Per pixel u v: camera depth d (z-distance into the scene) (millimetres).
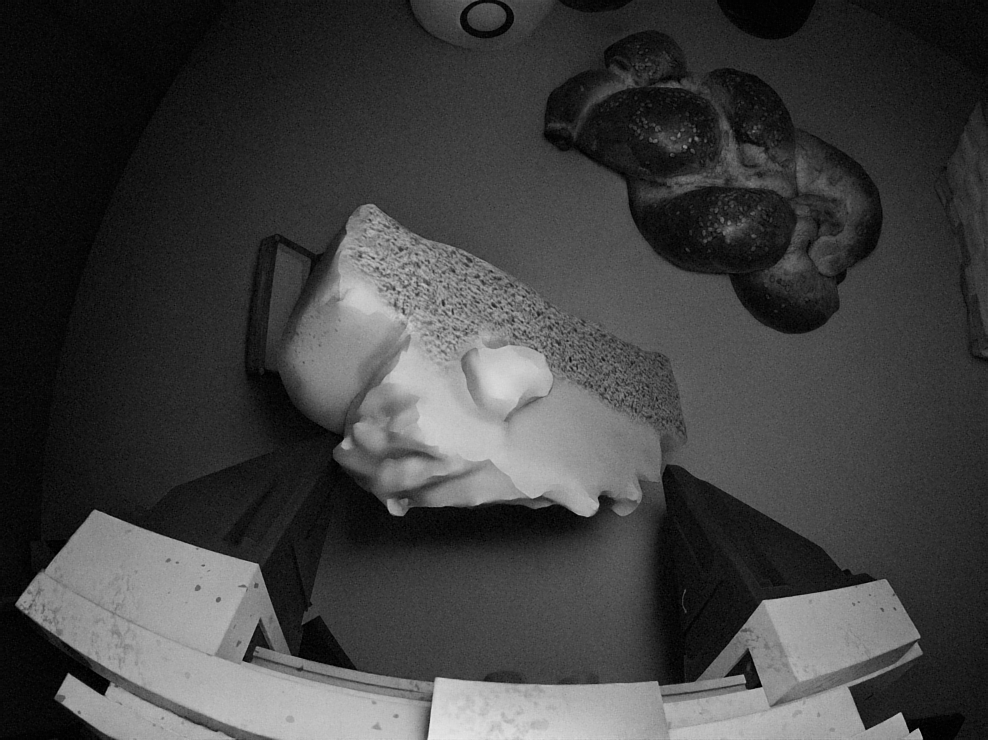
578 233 267
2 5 256
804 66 250
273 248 251
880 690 64
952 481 185
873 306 219
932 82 217
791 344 229
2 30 303
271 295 250
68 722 404
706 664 83
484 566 248
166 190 369
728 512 107
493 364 81
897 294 215
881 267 220
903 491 196
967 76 203
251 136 349
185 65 421
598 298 258
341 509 271
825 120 241
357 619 258
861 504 204
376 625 255
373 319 80
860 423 212
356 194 307
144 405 326
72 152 666
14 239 580
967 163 151
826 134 240
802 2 193
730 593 84
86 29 531
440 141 300
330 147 322
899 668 58
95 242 394
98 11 488
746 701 59
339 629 259
